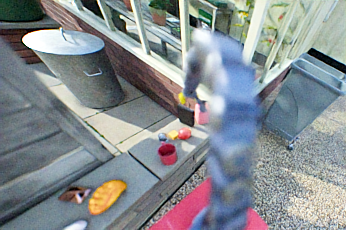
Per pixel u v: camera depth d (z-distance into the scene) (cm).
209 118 17.0
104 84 126.0
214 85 16.5
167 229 47.6
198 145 84.1
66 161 50.5
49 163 47.1
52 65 101.2
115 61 157.3
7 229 44.1
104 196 51.6
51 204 50.4
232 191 18.9
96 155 59.0
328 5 228.9
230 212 21.7
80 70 108.1
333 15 393.9
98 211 50.5
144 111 151.4
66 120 43.8
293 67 108.4
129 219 68.7
